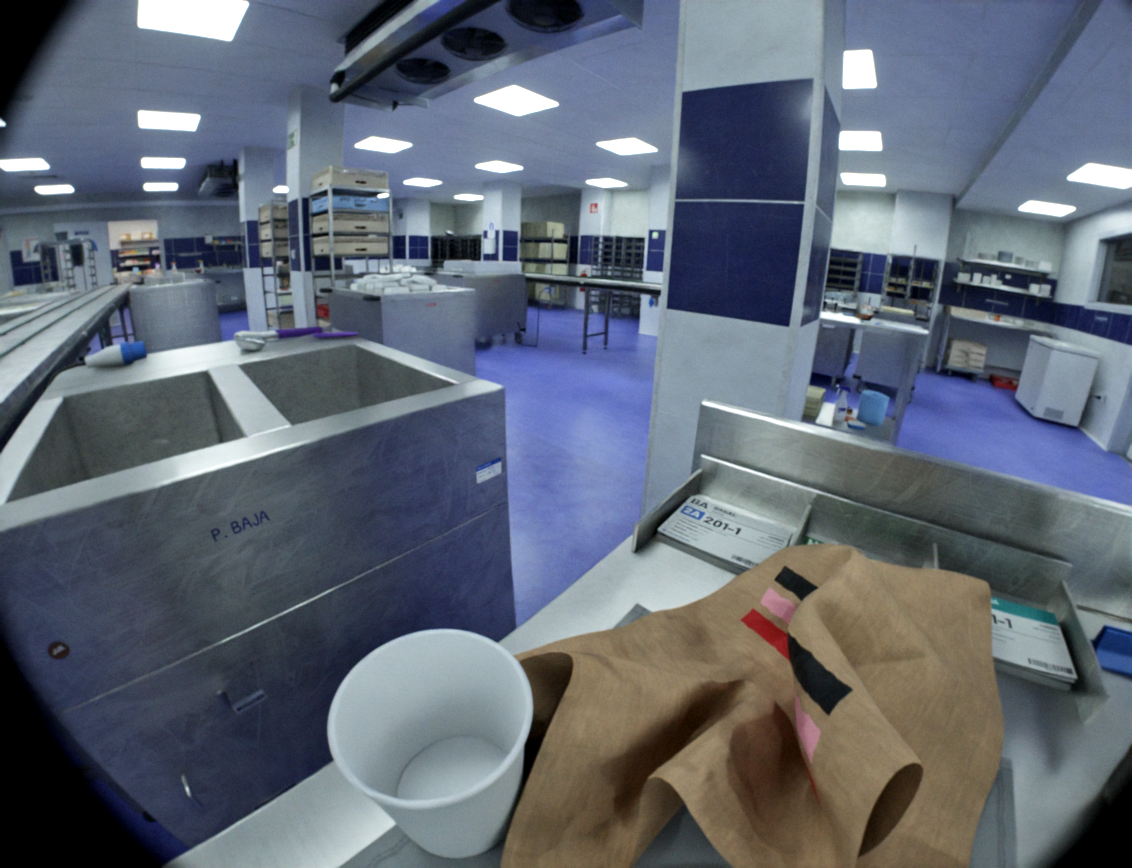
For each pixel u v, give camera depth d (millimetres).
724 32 981
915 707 164
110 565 310
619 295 8161
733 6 946
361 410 615
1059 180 2925
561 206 9552
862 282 6252
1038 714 171
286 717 501
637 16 1749
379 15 1835
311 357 970
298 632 514
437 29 1562
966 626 218
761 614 263
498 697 166
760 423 406
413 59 2149
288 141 3109
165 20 1485
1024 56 1597
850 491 363
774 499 399
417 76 2251
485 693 169
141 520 339
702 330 1227
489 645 160
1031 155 2608
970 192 4208
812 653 154
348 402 1078
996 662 210
